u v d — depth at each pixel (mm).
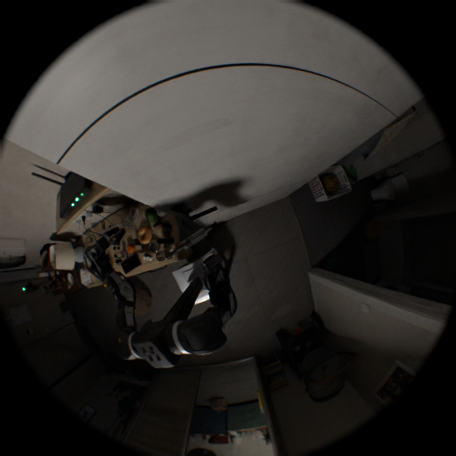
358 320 615
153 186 278
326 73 71
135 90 68
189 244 436
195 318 308
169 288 1448
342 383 415
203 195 478
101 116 71
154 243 656
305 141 302
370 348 379
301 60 60
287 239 1480
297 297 1439
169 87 85
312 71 75
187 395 794
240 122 185
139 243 671
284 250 1473
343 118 189
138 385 920
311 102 146
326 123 216
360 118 175
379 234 1402
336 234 1483
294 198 1508
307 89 115
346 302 796
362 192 1523
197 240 415
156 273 1458
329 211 1500
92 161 117
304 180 872
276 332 1410
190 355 1385
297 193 1512
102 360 1296
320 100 138
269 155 343
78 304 1402
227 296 450
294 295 1441
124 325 314
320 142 322
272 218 1494
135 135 128
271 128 220
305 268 1460
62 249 437
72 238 647
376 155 819
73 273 615
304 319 1417
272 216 1495
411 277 825
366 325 509
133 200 702
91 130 77
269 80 102
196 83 91
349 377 467
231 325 1421
